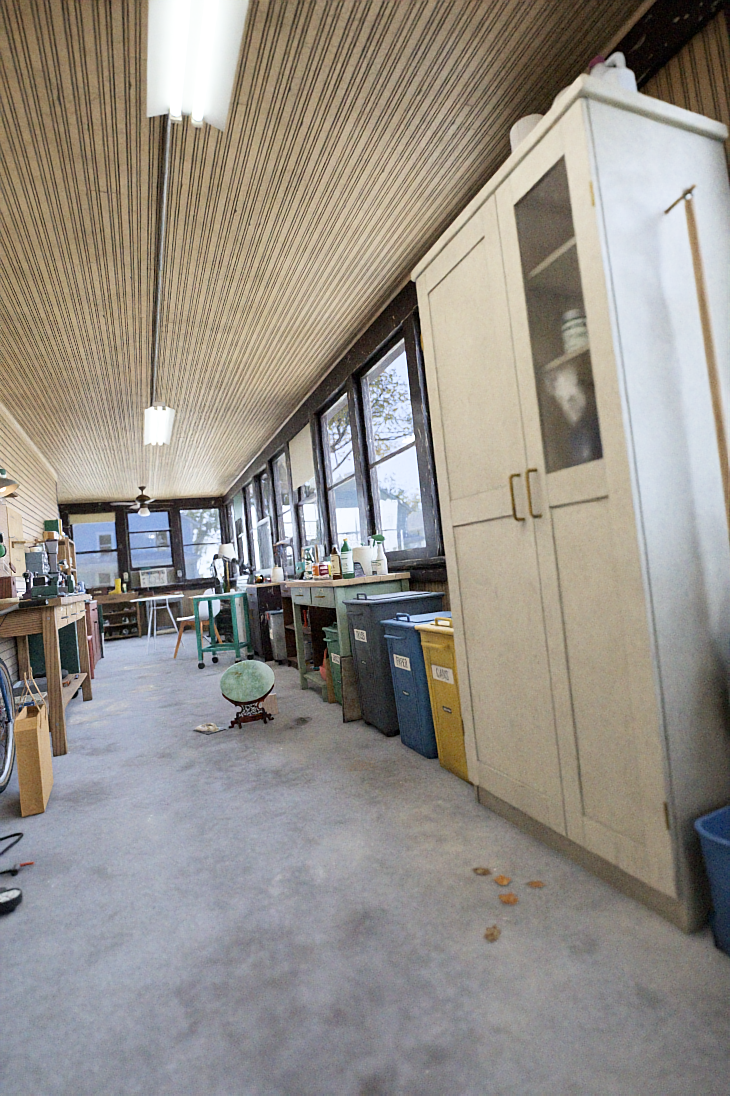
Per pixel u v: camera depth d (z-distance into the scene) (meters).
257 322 3.674
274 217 2.597
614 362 1.246
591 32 1.780
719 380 1.261
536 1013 1.039
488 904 1.392
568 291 1.640
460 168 2.383
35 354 3.793
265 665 3.414
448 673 2.203
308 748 2.787
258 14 1.621
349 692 3.170
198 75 1.569
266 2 1.587
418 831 1.813
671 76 1.677
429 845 1.716
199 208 2.475
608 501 1.304
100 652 7.296
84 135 1.998
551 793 1.565
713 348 1.263
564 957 1.179
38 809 2.256
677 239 1.356
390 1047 0.997
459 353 1.841
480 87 1.965
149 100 1.628
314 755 2.671
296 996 1.145
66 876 1.728
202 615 6.568
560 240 1.662
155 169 2.208
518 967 1.164
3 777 2.600
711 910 1.232
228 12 1.403
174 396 4.956
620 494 1.261
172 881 1.646
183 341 3.890
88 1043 1.064
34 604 2.461
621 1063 0.915
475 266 1.717
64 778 2.671
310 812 2.039
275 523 7.132
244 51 1.738
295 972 1.216
